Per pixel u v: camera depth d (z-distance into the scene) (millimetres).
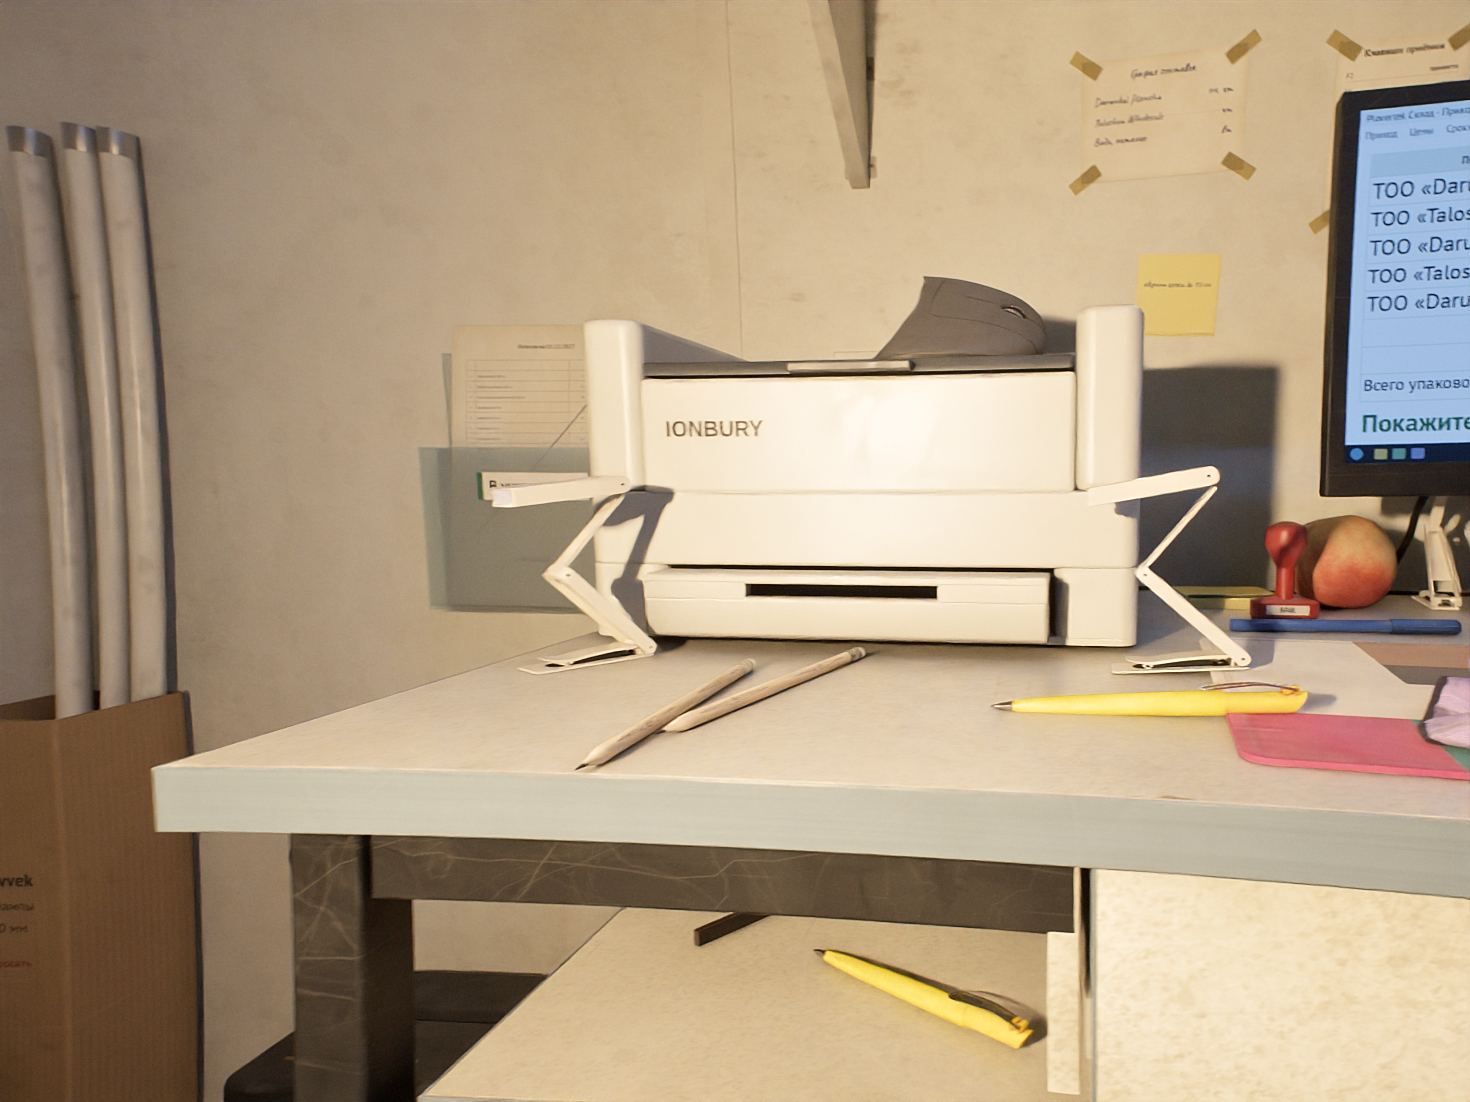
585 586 538
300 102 1021
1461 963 316
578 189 985
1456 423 683
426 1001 937
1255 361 899
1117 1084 339
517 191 996
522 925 1086
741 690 479
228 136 1037
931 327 628
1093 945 335
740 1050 431
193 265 1059
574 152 982
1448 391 683
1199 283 899
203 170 1045
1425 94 677
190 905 1117
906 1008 461
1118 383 558
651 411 606
